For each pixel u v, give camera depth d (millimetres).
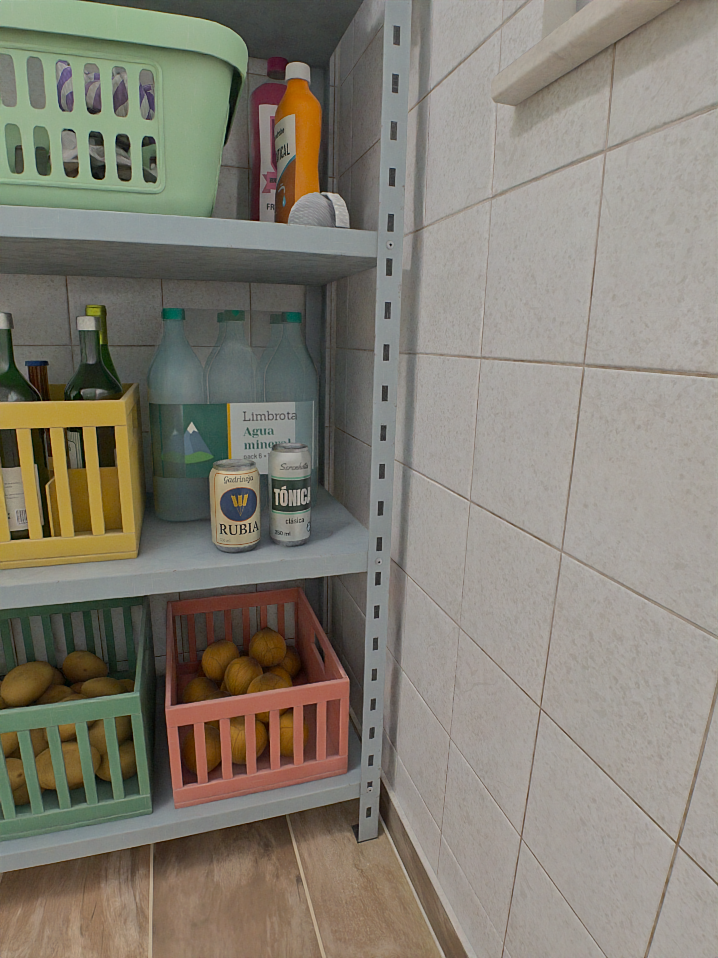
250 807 773
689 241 318
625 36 349
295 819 892
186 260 688
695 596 328
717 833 316
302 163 718
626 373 373
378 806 842
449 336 612
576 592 433
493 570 550
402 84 599
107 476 741
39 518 640
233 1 713
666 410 343
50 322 889
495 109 500
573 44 359
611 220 375
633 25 330
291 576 705
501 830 556
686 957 338
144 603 949
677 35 312
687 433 328
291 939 700
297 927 716
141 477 845
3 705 850
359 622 990
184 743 811
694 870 333
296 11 736
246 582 688
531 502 485
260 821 886
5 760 675
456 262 586
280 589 1085
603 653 407
